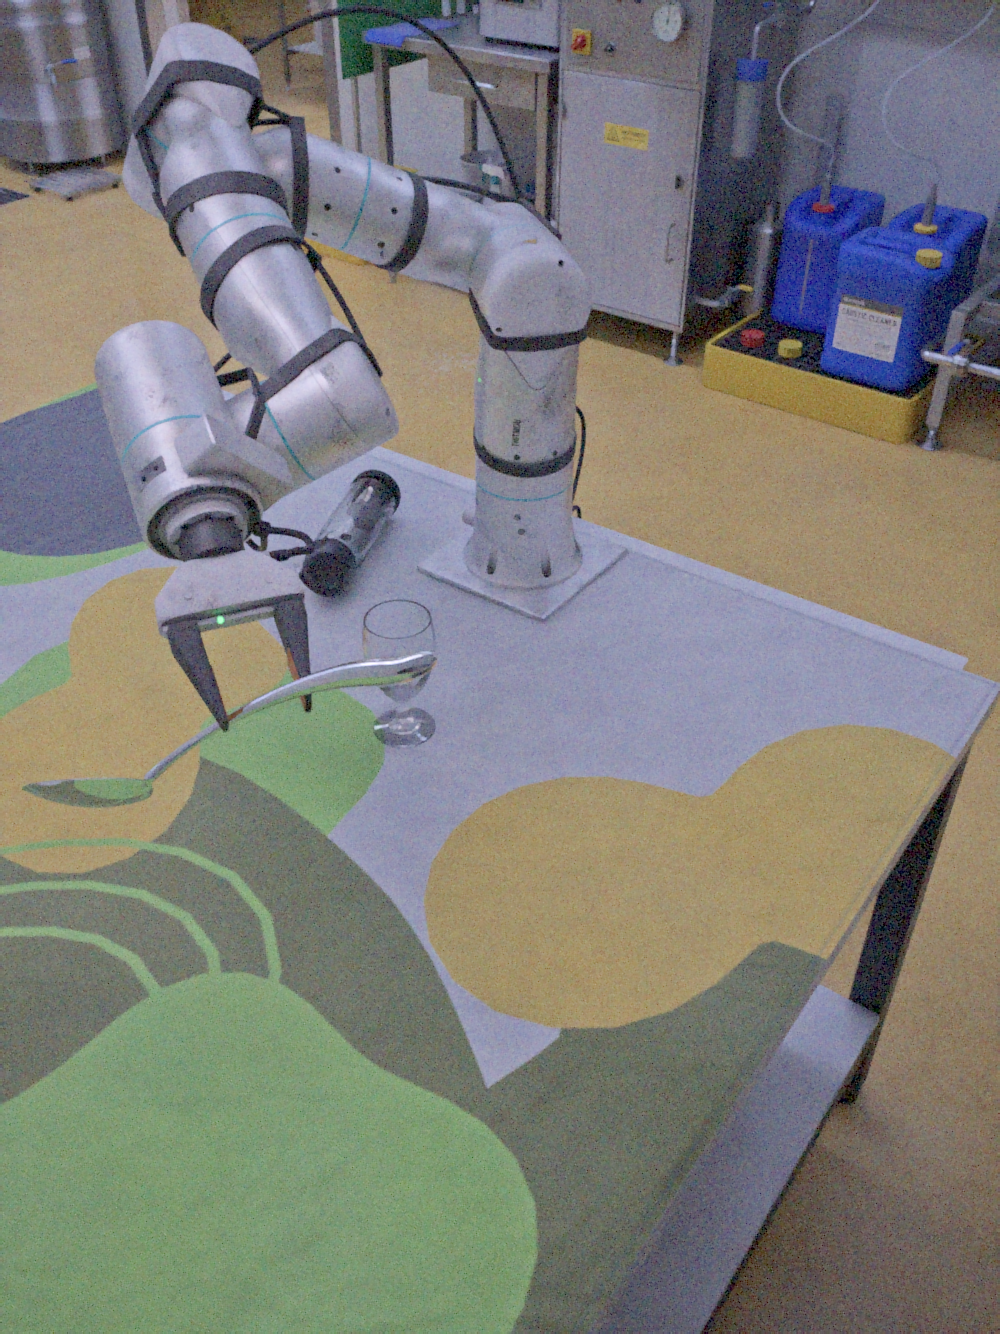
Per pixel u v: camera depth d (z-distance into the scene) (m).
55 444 1.883
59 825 1.224
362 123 5.162
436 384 3.948
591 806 1.245
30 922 1.124
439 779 1.277
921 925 2.150
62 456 1.852
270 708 1.371
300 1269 0.869
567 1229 0.892
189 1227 0.894
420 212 1.324
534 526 1.509
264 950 1.098
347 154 1.303
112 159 6.056
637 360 4.097
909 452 3.569
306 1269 0.869
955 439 3.634
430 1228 0.893
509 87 3.923
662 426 3.705
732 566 3.080
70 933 1.113
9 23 5.388
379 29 4.137
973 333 3.921
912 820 1.228
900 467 3.496
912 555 3.120
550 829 1.218
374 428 1.067
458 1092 0.982
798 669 1.427
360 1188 0.918
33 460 1.842
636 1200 0.910
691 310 3.941
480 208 1.383
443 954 1.094
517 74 3.881
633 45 3.565
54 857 1.189
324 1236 0.888
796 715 1.360
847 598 2.965
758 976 1.074
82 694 1.391
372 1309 0.847
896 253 3.393
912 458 3.539
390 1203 0.908
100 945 1.102
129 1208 0.905
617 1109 0.970
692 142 3.602
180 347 1.007
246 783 1.273
